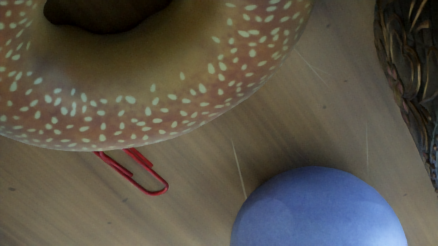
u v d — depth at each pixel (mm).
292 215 303
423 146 264
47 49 221
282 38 230
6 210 313
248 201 319
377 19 277
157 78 239
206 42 232
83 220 331
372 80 308
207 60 234
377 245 311
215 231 361
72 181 310
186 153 315
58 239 336
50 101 227
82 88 232
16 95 220
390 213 325
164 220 345
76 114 234
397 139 341
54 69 224
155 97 240
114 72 237
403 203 382
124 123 242
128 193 325
